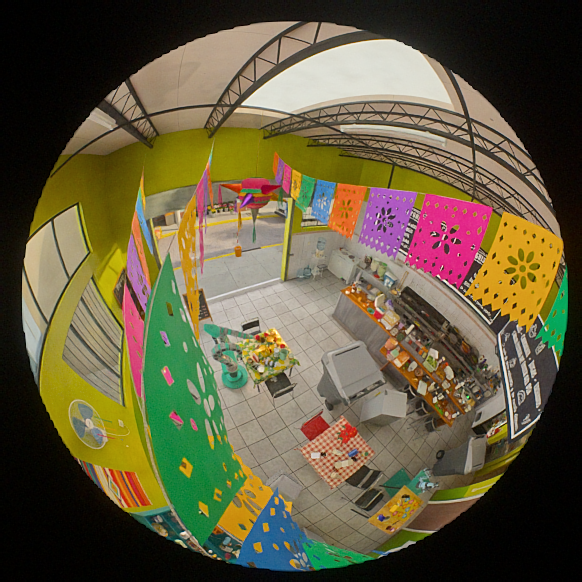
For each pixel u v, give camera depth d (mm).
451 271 2116
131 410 1151
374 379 2181
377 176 3989
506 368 760
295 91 885
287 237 4595
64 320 451
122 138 647
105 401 729
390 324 3094
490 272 291
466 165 907
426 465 1445
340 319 4312
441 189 2583
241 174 2829
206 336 3589
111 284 1700
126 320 232
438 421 2015
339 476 1223
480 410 1850
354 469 1353
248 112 1389
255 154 2667
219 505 57
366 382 2142
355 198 905
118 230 1873
